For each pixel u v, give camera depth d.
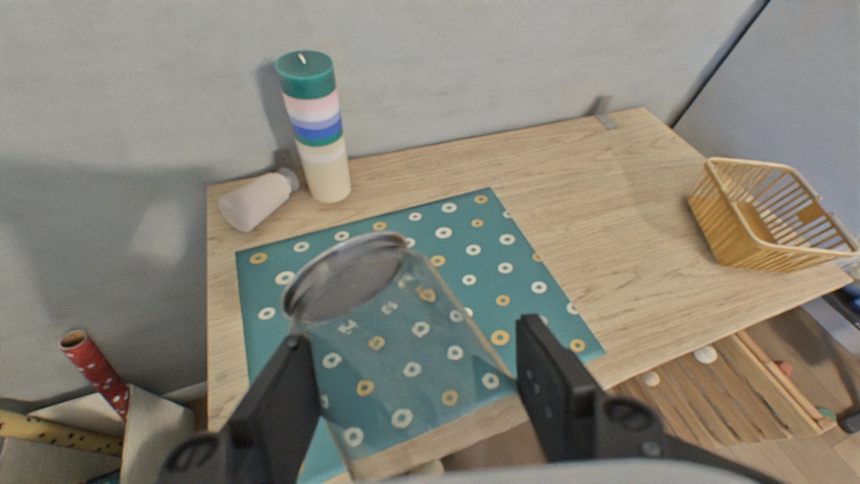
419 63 0.520
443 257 0.487
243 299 0.430
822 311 1.480
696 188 0.551
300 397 0.102
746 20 0.686
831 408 1.286
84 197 0.503
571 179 0.602
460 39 0.512
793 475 1.148
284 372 0.094
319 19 0.429
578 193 0.583
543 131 0.680
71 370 0.821
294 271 0.458
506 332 0.427
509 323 0.434
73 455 0.940
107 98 0.417
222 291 0.435
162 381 1.017
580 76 0.650
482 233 0.517
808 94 0.626
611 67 0.660
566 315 0.446
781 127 0.672
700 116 0.803
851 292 1.195
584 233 0.531
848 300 1.220
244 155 0.539
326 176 0.490
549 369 0.086
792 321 1.495
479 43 0.528
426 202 0.547
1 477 0.754
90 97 0.411
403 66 0.515
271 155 0.555
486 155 0.626
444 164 0.604
